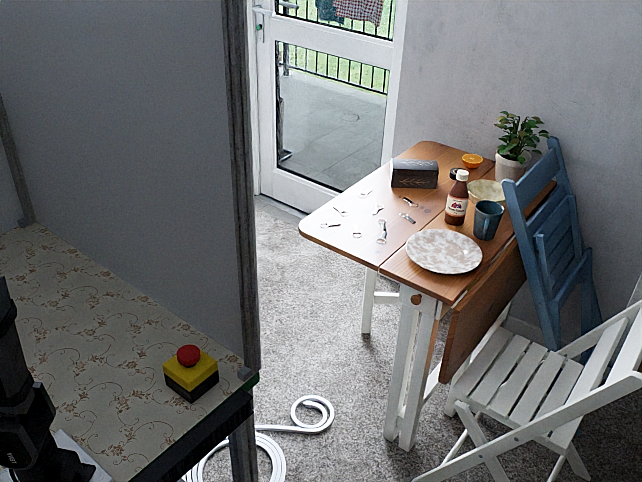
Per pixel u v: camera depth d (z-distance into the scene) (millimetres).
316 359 2282
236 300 1011
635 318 1537
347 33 2475
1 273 1272
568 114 1879
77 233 1313
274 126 2999
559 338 1797
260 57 2827
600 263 2043
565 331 2260
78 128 1094
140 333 1136
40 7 991
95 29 916
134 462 902
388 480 1858
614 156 1848
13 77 1174
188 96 844
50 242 1373
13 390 703
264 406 2087
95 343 1109
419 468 1897
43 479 801
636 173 1829
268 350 2313
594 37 1726
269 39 2742
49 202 1337
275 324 2436
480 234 1670
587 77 1791
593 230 2004
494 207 1681
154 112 915
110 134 1029
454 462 1674
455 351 1586
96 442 929
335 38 2511
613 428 2042
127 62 901
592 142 1872
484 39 1939
